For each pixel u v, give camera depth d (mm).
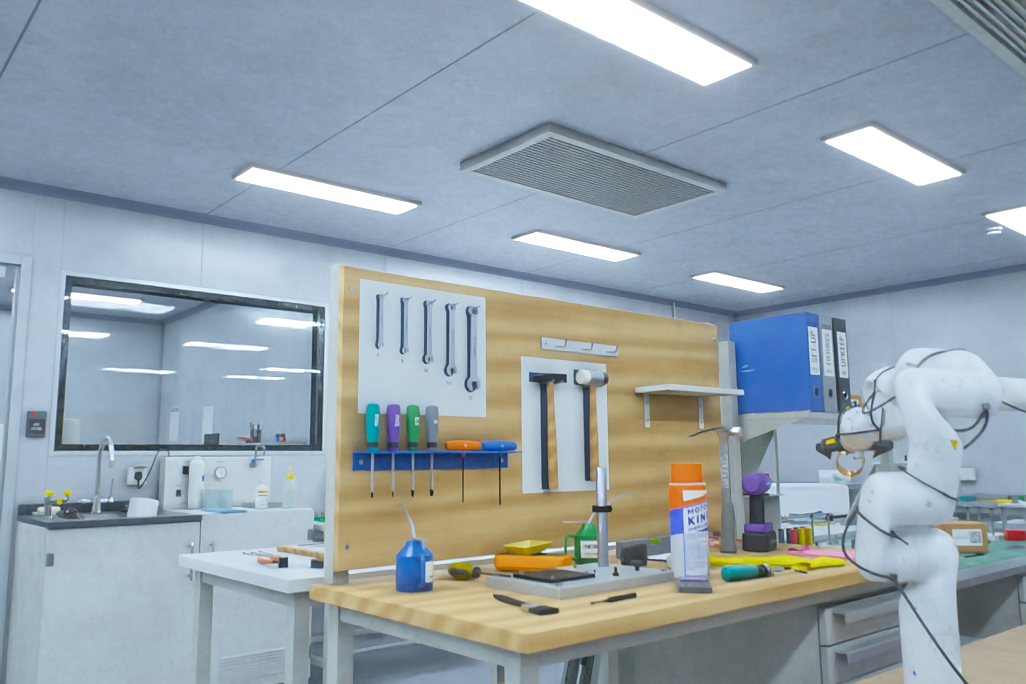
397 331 1913
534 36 2657
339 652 1724
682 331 2608
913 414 1453
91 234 4160
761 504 2333
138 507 3809
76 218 4123
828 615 1891
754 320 2787
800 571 1871
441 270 5567
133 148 3565
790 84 3019
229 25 2571
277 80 2944
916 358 1584
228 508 4069
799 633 1924
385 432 1861
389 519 1842
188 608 3668
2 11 2478
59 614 3341
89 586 3423
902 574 1475
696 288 6637
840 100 3159
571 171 3820
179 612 3641
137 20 2536
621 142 3556
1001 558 2497
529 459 2130
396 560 1679
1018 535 2994
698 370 2639
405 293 1940
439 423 1961
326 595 1714
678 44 2686
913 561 1469
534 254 5481
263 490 4120
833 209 4553
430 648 4954
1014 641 1998
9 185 3943
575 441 2245
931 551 1473
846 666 1915
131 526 3555
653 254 5515
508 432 2096
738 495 2737
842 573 1858
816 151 3685
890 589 2134
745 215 4648
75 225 4116
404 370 1913
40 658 3280
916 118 3336
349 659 1737
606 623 1359
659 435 2477
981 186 4189
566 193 4130
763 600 1649
